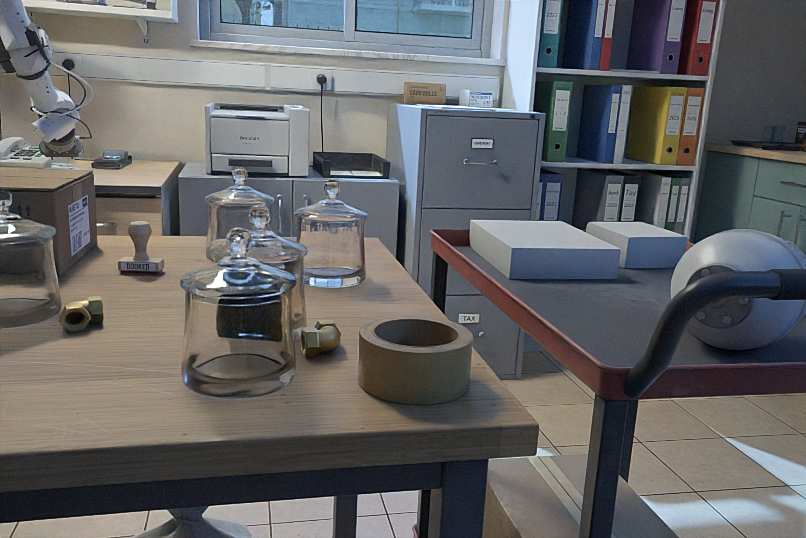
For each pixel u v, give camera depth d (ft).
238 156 8.402
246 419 1.887
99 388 2.032
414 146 8.526
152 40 9.309
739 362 2.671
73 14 8.883
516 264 3.683
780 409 8.874
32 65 6.360
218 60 9.529
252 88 9.588
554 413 8.405
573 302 3.337
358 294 3.074
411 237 8.694
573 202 10.969
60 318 2.433
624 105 9.758
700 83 10.065
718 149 10.939
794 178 9.564
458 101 10.330
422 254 8.646
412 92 9.577
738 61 11.089
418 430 1.880
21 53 6.302
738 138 11.408
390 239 8.926
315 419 1.906
